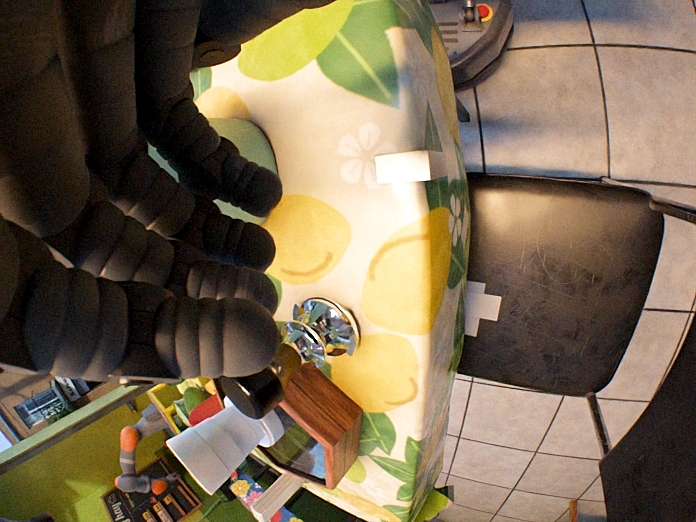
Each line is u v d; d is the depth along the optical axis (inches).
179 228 2.30
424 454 10.12
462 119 26.58
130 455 58.61
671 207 6.90
